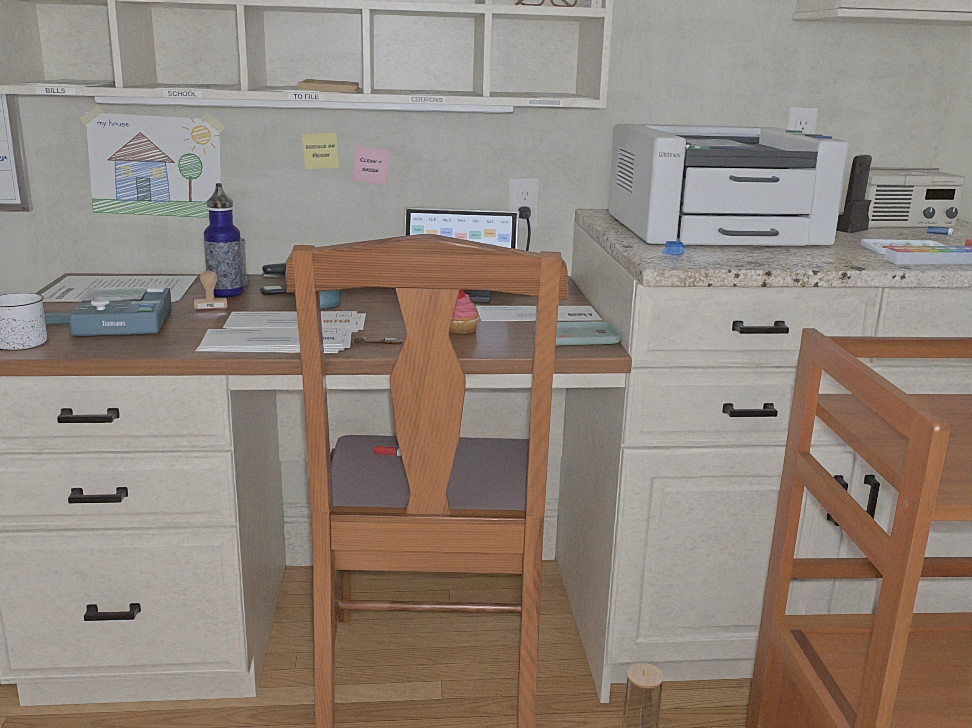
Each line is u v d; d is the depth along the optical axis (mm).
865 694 1134
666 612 1789
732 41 2033
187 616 1692
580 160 2087
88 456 1580
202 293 1920
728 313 1599
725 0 2004
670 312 1589
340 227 2085
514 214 1930
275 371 1535
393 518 1572
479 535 1584
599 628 1873
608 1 1726
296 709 1825
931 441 990
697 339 1610
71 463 1581
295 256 1354
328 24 1934
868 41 2061
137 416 1559
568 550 2217
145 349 1557
